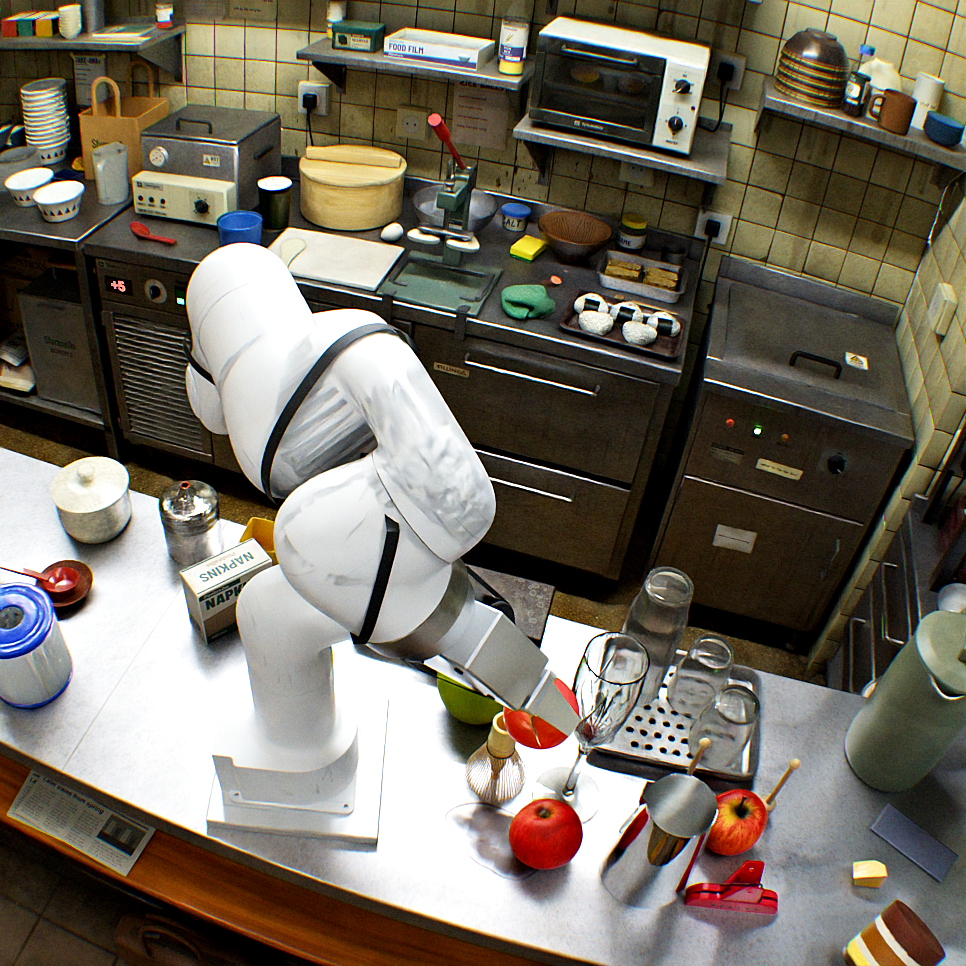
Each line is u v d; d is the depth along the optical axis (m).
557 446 2.109
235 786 0.866
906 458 1.895
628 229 2.180
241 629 0.733
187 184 2.096
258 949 1.527
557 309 1.991
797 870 0.867
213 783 0.880
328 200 2.140
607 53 1.694
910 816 0.919
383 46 2.048
